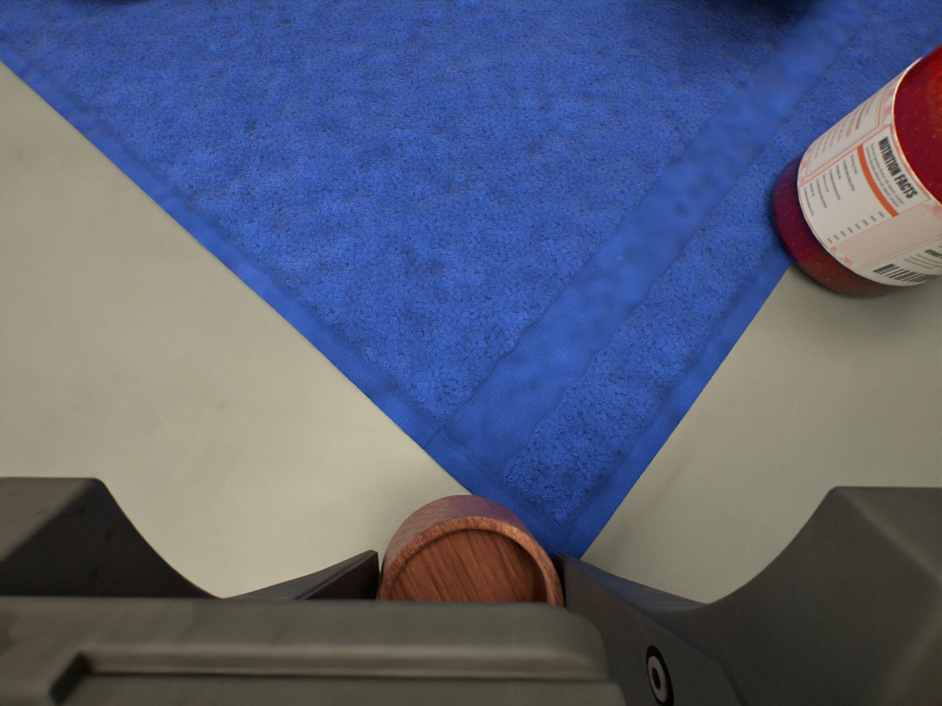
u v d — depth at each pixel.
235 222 0.184
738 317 0.170
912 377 0.167
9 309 0.177
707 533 0.151
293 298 0.173
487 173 0.191
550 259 0.178
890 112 0.132
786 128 0.197
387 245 0.180
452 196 0.187
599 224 0.183
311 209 0.186
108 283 0.181
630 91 0.204
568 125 0.198
